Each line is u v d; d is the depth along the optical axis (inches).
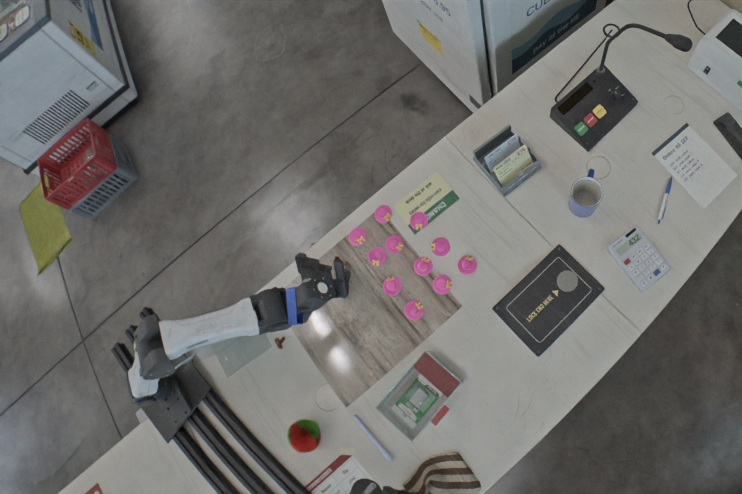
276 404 34.47
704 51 50.03
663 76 53.69
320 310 39.28
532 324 39.17
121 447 30.06
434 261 42.37
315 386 35.70
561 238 43.87
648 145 49.11
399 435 34.09
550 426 35.03
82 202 71.59
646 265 42.03
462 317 39.79
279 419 33.80
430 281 41.33
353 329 38.62
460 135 49.24
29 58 62.53
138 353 24.33
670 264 42.62
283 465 31.70
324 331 38.31
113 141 82.00
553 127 49.99
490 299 40.73
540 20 65.60
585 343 38.84
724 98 52.36
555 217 44.94
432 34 69.43
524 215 44.98
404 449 33.48
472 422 35.03
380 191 45.74
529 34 65.97
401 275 41.48
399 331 38.81
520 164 46.38
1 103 61.30
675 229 44.42
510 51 65.16
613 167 47.76
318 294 31.42
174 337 24.62
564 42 55.83
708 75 51.96
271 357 36.64
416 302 40.09
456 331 39.12
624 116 50.62
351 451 32.97
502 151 46.06
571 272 41.66
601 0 77.20
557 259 42.29
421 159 47.70
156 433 31.40
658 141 49.38
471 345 38.52
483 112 50.72
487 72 66.53
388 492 27.83
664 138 49.57
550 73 53.50
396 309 39.82
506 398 36.22
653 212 45.32
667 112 51.23
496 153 45.57
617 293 41.21
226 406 33.53
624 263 42.02
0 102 61.04
